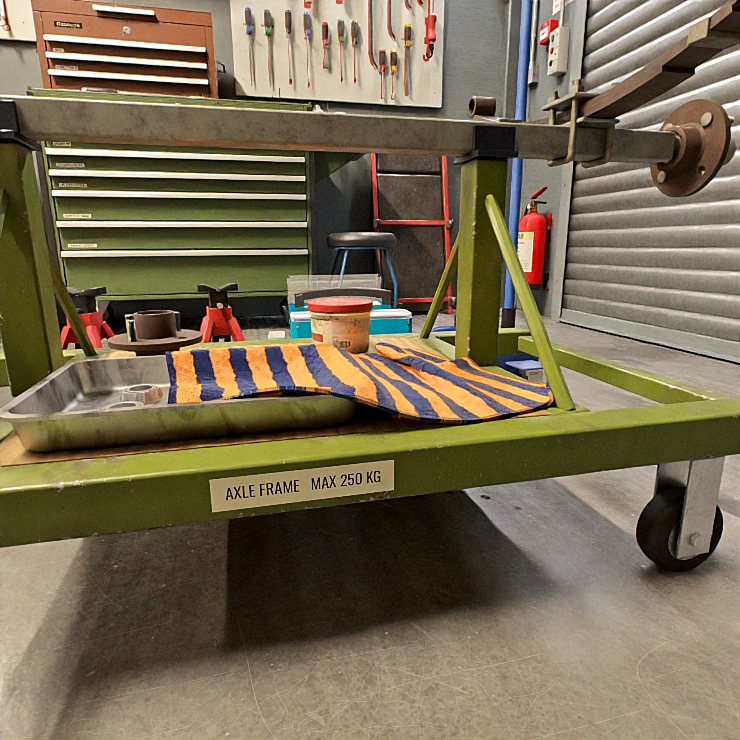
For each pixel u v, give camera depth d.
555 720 0.414
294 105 2.109
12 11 2.213
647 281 1.982
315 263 2.276
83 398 0.610
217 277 2.195
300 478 0.440
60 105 0.564
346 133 0.643
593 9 2.177
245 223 2.146
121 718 0.418
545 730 0.405
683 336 1.825
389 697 0.436
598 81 2.175
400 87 2.671
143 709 0.426
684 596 0.558
